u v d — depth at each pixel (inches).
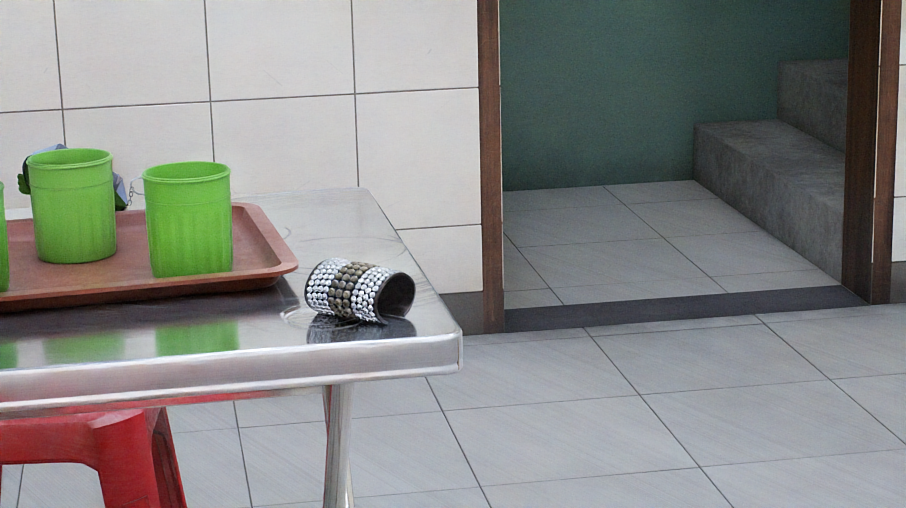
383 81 152.42
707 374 147.74
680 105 214.50
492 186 156.32
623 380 146.74
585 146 213.74
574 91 211.85
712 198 207.66
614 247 187.50
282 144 152.27
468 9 152.15
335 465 67.75
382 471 128.91
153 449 100.30
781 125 212.56
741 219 197.69
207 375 59.87
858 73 164.32
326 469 68.37
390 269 62.79
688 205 204.62
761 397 142.06
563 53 210.49
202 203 66.86
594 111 212.87
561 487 125.26
